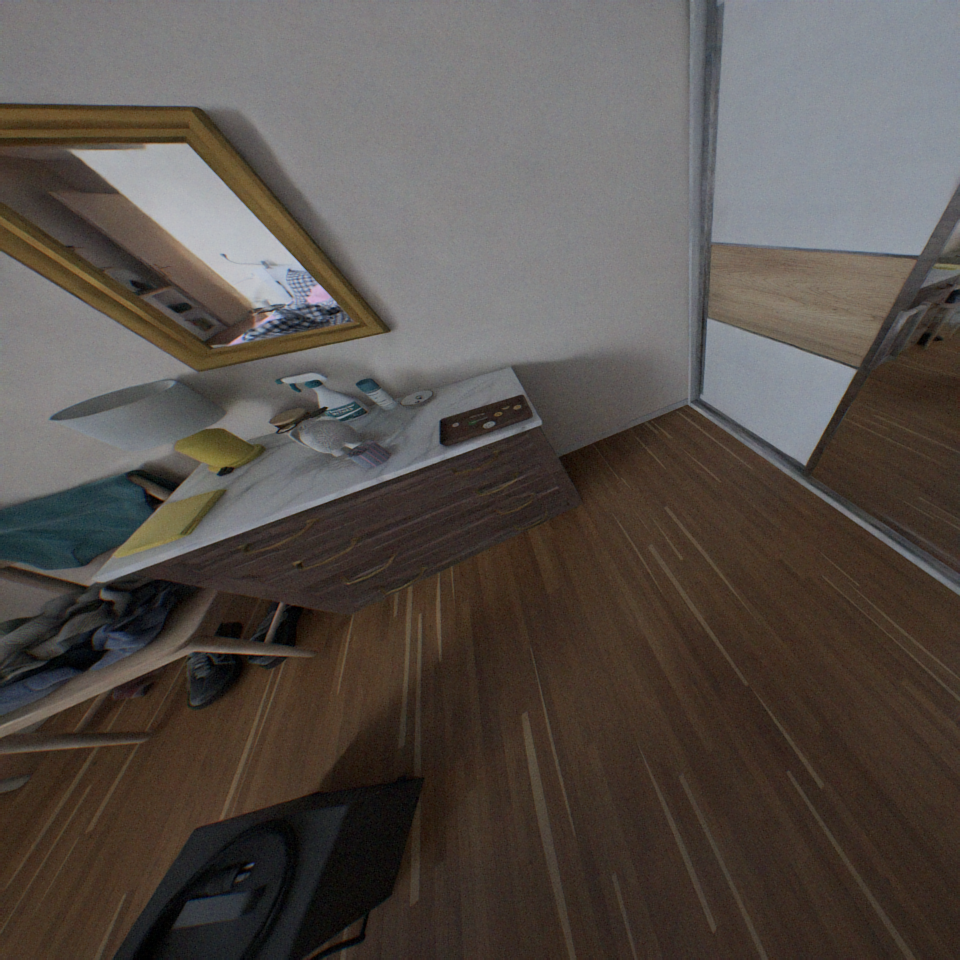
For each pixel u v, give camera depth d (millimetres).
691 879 614
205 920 488
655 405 1869
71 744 753
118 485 800
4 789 786
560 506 1256
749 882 606
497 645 978
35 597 921
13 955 609
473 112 761
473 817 701
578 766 751
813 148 783
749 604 1013
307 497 706
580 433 1685
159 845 706
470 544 1106
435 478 858
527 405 924
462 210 865
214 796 762
